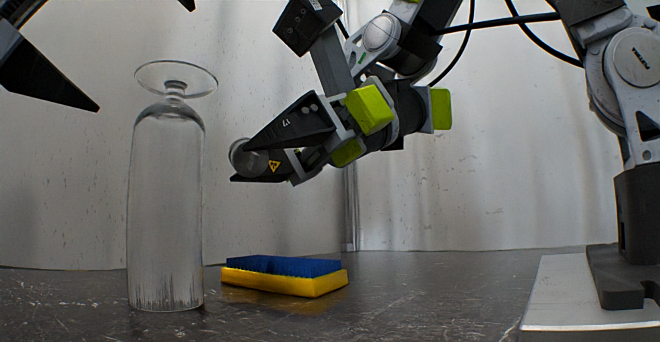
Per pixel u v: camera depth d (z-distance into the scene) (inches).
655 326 2.31
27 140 9.74
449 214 20.84
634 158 4.57
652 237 3.98
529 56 17.17
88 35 12.04
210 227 16.79
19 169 9.37
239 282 10.91
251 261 11.13
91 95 12.13
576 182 14.72
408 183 23.43
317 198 23.57
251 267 11.07
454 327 5.72
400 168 23.70
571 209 14.63
